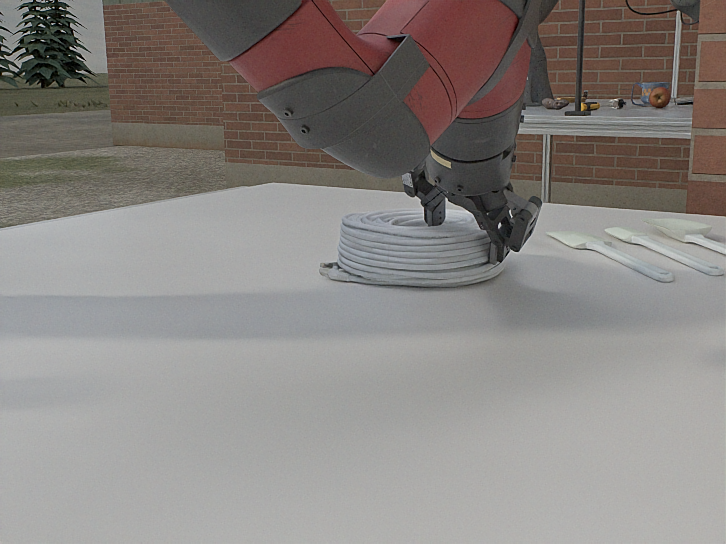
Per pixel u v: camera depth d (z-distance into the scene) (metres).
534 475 0.459
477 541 0.396
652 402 0.556
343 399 0.567
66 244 1.088
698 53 1.278
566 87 5.053
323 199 1.437
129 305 0.801
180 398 0.572
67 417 0.543
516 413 0.541
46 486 0.453
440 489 0.445
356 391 0.581
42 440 0.510
